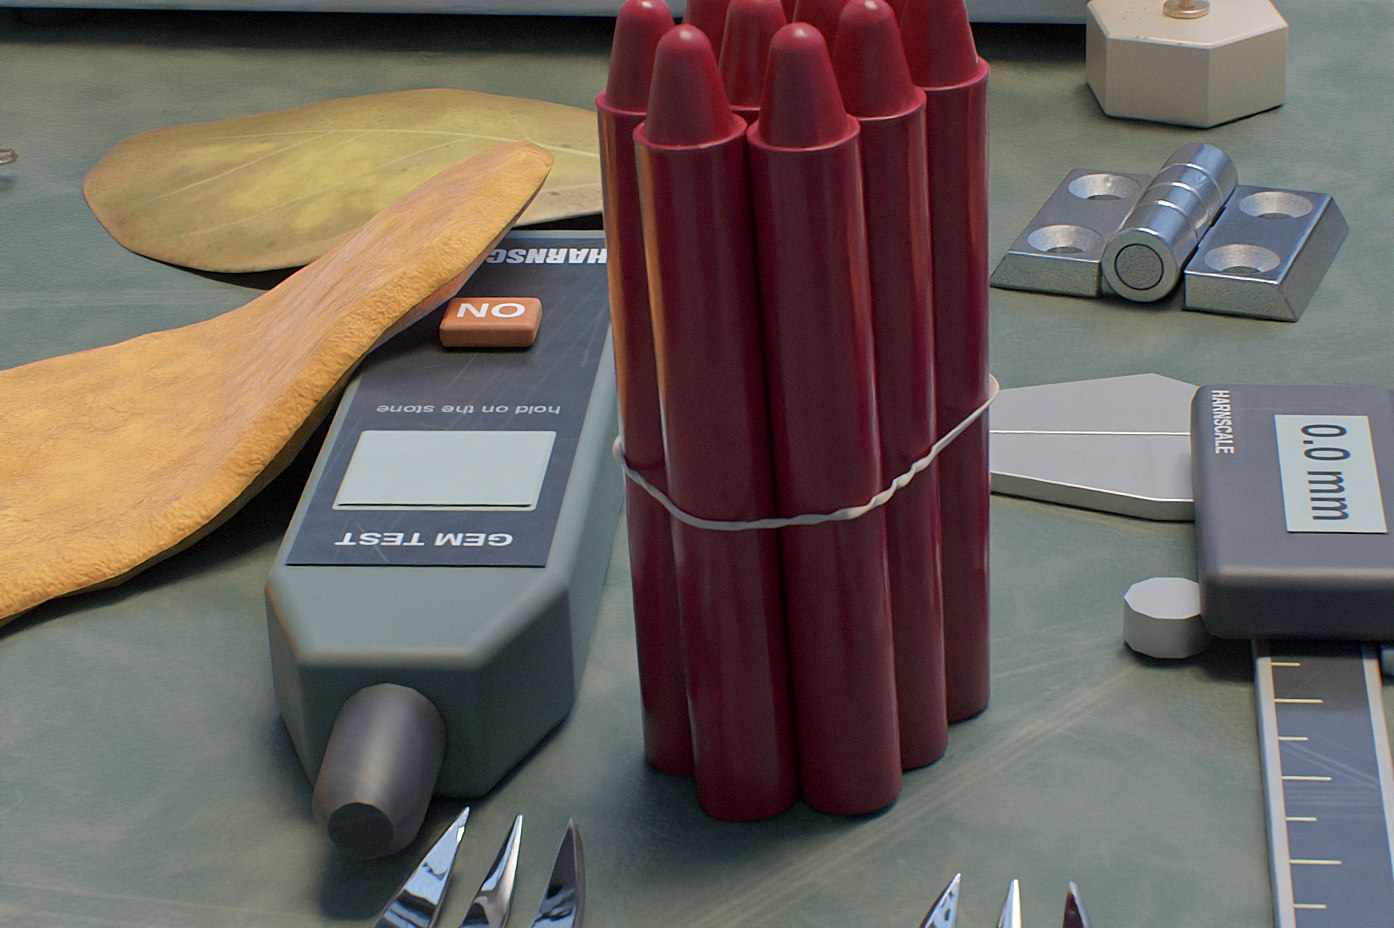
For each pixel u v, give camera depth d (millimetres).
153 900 418
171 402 528
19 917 415
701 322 399
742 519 411
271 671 468
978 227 417
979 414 428
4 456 516
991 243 594
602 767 442
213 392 526
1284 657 454
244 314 556
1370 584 450
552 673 444
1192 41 634
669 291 399
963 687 446
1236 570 453
